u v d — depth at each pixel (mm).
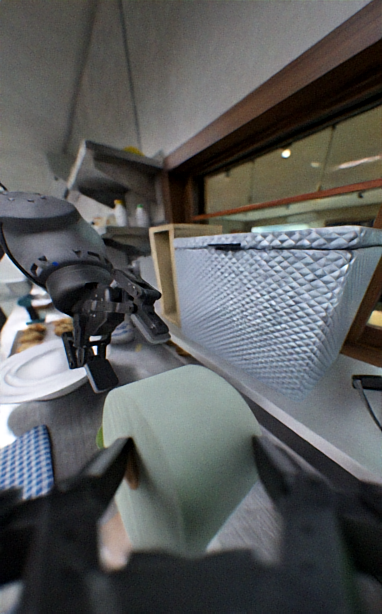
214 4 386
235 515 253
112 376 179
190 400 105
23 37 795
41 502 59
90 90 950
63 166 1511
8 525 52
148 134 696
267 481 81
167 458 76
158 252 541
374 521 52
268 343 290
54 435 367
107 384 168
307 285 216
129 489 99
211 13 396
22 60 893
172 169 649
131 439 100
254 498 269
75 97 1123
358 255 186
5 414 416
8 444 346
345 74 297
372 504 54
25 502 60
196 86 478
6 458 324
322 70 292
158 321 150
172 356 614
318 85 316
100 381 167
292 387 282
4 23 744
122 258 1230
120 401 113
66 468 312
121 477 88
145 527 85
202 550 72
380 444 229
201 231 469
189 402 103
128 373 538
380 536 51
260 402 312
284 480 68
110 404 126
